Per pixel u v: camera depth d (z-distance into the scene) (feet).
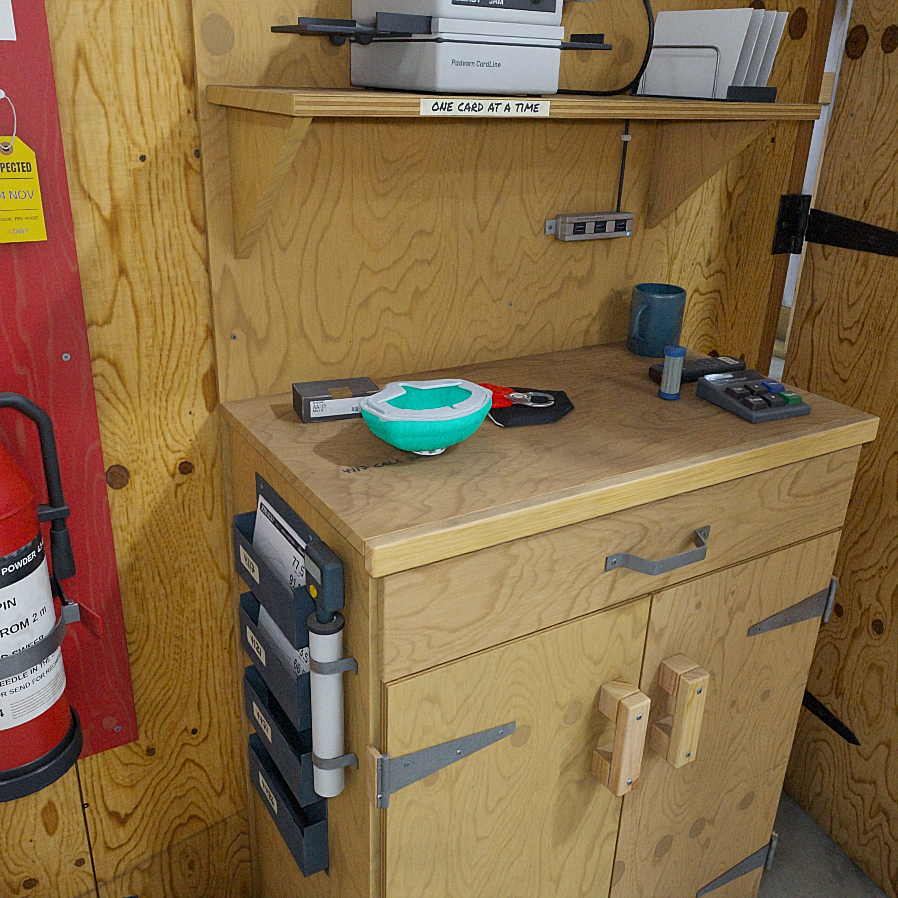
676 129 4.157
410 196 3.707
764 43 3.549
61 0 2.860
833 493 3.749
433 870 3.224
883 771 5.006
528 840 3.468
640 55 4.064
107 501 3.485
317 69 3.323
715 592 3.541
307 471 3.006
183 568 3.808
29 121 2.897
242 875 4.613
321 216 3.534
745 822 4.372
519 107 2.905
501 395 3.592
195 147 3.232
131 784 4.056
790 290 15.874
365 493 2.866
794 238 5.070
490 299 4.104
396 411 2.986
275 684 3.346
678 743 3.510
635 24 3.991
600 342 4.559
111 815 4.058
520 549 2.885
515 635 3.018
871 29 4.517
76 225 3.116
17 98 2.857
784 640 3.954
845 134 4.745
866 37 4.550
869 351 4.761
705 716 3.830
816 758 5.498
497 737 3.142
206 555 3.844
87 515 3.463
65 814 3.931
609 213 4.215
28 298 3.081
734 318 5.093
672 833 4.035
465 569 2.788
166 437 3.561
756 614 3.757
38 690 3.153
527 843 3.472
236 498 3.724
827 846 5.457
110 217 3.165
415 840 3.113
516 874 3.506
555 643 3.135
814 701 5.441
